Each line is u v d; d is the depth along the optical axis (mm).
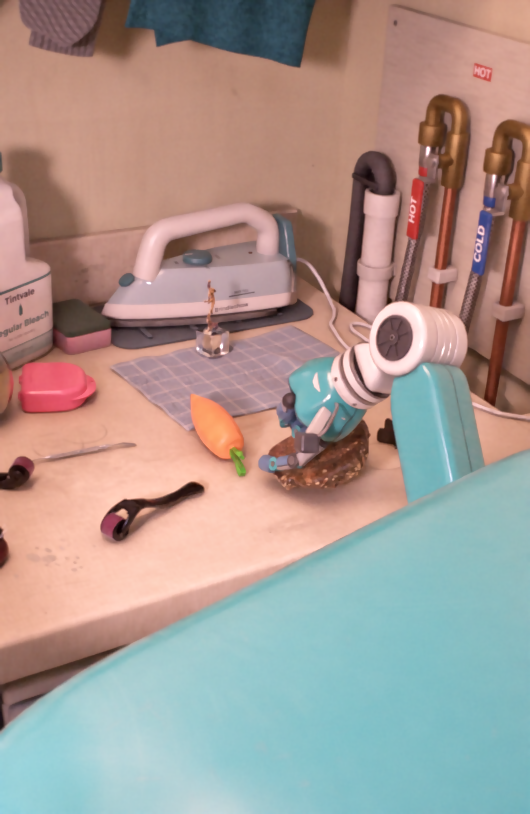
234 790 374
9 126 1412
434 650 441
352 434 1164
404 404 1005
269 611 460
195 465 1206
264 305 1540
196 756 387
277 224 1546
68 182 1485
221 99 1547
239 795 372
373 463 1232
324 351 1474
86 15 1245
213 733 396
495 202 1299
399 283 1524
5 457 1197
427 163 1384
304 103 1617
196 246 1607
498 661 437
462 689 422
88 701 412
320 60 1600
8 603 984
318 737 396
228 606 466
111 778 380
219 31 1350
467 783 380
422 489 986
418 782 379
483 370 1492
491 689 422
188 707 407
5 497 1130
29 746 398
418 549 503
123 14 1424
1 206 1285
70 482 1162
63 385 1289
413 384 999
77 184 1493
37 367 1325
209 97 1536
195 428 1242
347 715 406
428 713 409
